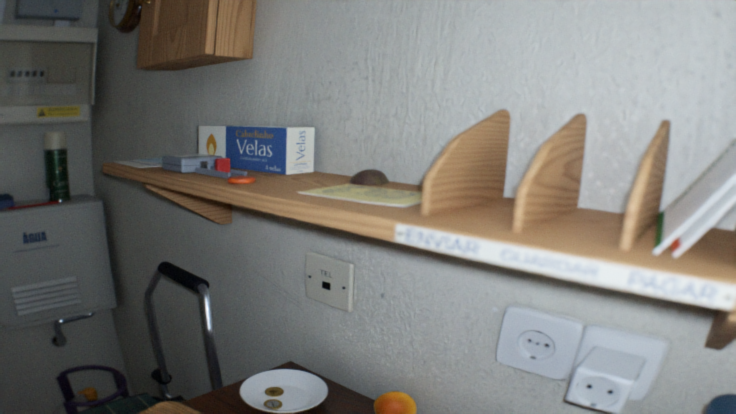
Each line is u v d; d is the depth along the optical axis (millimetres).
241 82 678
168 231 898
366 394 615
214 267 804
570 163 354
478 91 448
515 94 424
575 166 366
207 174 540
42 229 966
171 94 819
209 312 665
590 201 396
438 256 508
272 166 572
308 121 600
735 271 212
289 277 674
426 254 517
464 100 459
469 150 372
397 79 505
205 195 474
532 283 442
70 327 1161
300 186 470
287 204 393
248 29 635
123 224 1056
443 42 461
